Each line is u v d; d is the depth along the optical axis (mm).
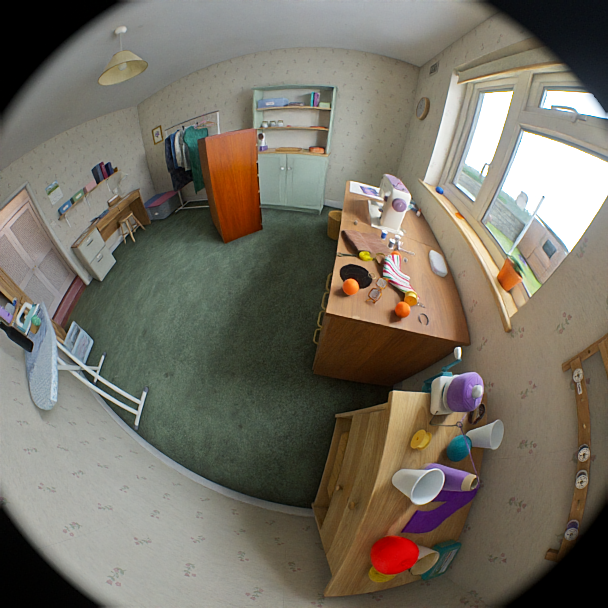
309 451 905
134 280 1538
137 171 1658
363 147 1550
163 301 1411
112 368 988
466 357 543
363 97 950
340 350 793
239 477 763
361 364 885
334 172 1951
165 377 1062
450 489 142
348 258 697
